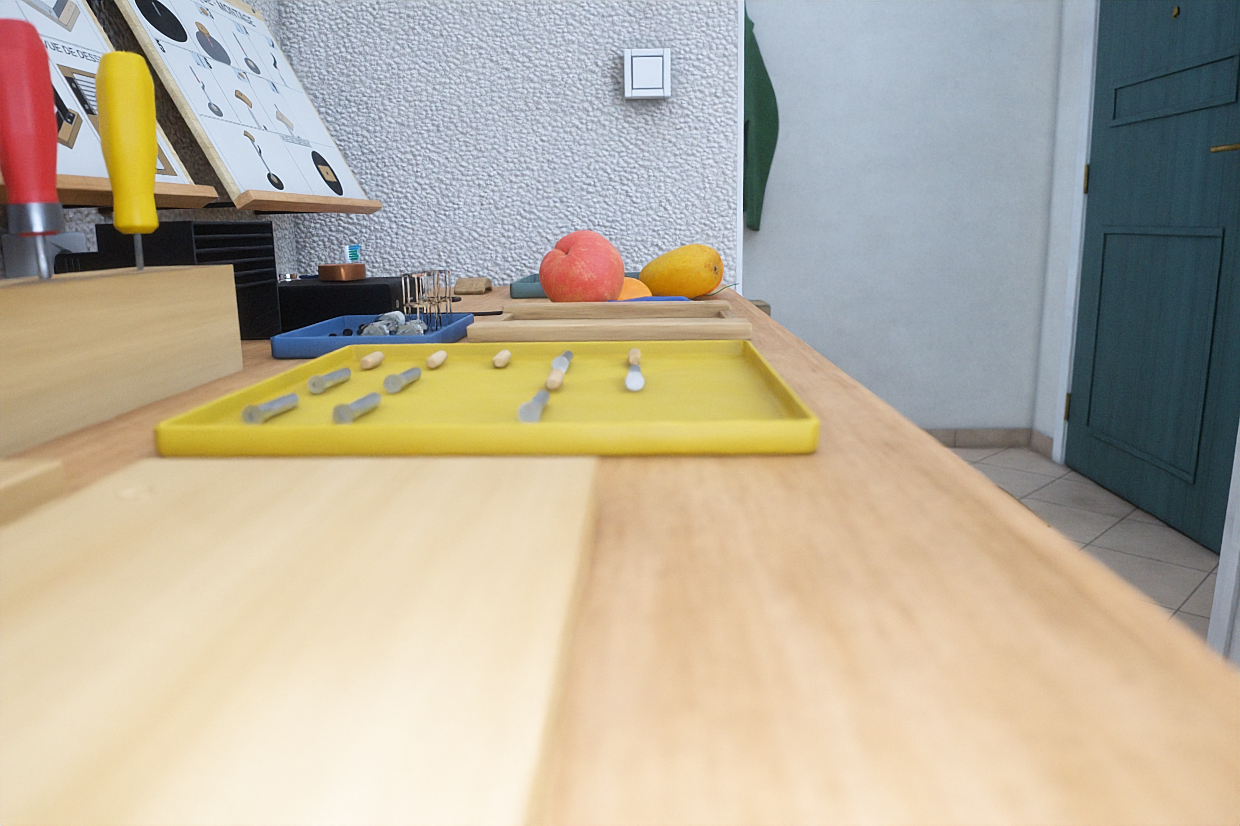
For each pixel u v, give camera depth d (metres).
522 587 0.185
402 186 1.402
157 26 0.880
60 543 0.213
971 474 0.315
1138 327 2.656
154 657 0.155
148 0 0.890
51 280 0.420
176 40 0.910
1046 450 3.288
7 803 0.113
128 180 0.501
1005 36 3.121
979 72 3.152
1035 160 3.212
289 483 0.263
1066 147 3.102
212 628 0.166
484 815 0.112
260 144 0.996
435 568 0.196
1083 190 2.959
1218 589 1.655
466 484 0.260
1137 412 2.668
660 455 0.347
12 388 0.364
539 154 1.385
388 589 0.184
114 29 0.920
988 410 3.421
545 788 0.138
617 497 0.295
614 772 0.145
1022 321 3.342
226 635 0.163
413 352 0.589
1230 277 2.206
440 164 1.393
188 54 0.923
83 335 0.414
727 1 1.327
